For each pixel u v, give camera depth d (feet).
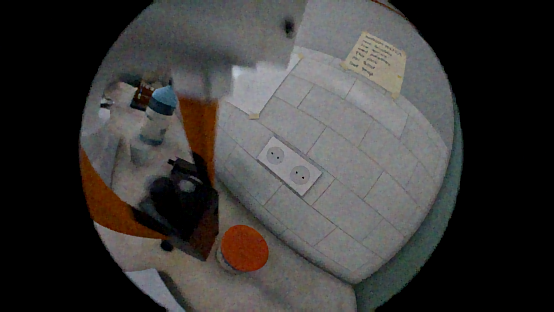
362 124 0.780
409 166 0.573
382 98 0.707
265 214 1.008
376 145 0.723
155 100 0.654
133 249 0.166
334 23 0.886
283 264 0.650
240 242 0.509
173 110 0.859
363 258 0.603
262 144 1.086
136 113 0.886
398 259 0.370
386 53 0.641
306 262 0.757
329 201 0.825
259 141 1.100
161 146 0.919
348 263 0.649
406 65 0.542
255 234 0.626
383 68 0.680
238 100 1.246
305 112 0.967
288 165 0.950
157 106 0.685
